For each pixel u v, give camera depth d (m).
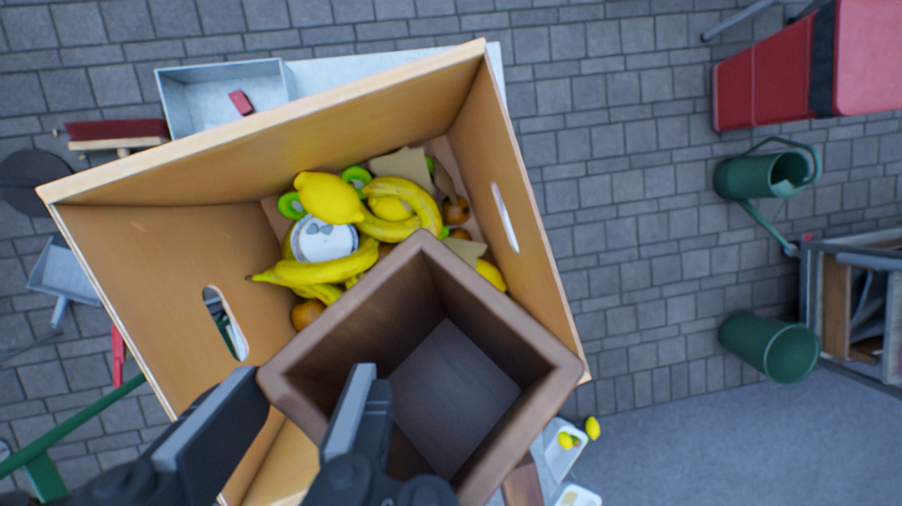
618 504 1.806
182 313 0.318
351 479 0.070
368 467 0.073
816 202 1.704
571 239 1.566
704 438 1.818
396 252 0.121
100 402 0.678
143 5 1.229
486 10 1.381
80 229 0.254
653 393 1.740
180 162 0.250
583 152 1.514
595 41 1.454
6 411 1.359
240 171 0.322
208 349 0.333
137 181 0.255
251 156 0.292
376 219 0.522
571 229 1.563
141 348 0.266
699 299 1.696
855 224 1.752
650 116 1.531
